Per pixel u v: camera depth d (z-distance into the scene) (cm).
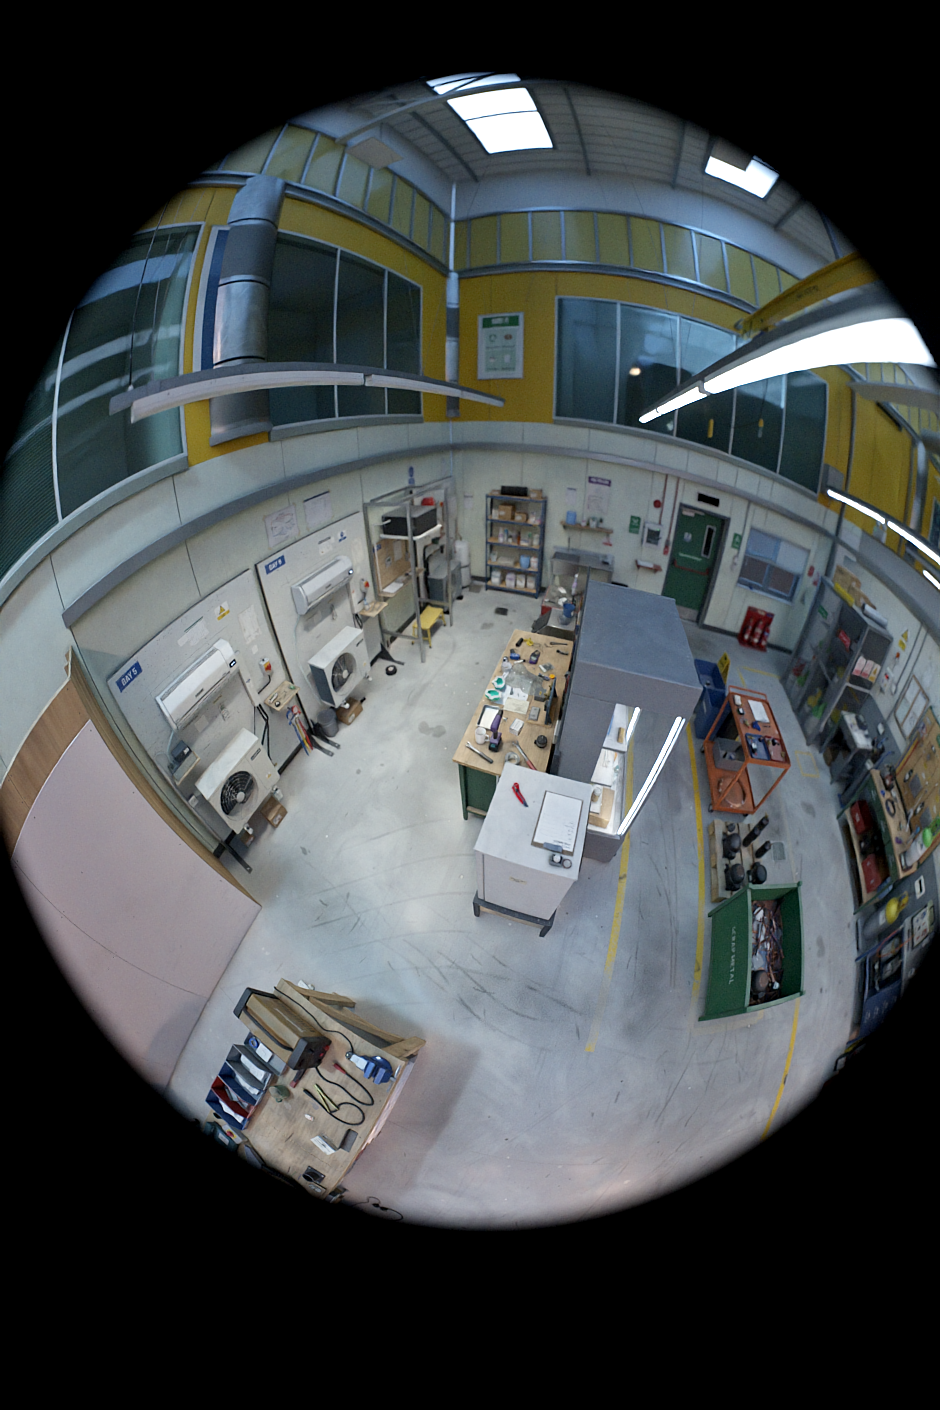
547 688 298.3
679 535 518.1
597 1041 127.8
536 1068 115.8
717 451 399.8
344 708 380.9
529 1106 88.4
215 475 177.5
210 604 199.0
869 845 137.1
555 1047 128.8
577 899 226.4
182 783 177.4
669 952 175.1
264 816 257.3
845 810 200.2
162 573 152.1
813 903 152.2
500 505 571.0
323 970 164.5
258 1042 60.4
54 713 41.6
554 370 433.1
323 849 251.6
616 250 266.7
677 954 171.7
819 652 319.9
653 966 169.0
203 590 194.6
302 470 269.8
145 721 143.3
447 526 466.8
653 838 263.3
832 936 108.6
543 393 461.4
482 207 264.3
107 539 96.0
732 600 513.0
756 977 100.2
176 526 155.4
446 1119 77.9
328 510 321.9
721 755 312.5
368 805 295.1
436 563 597.8
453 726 382.7
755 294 201.0
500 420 510.2
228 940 145.3
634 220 210.7
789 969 94.6
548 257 312.9
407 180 153.3
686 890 215.8
